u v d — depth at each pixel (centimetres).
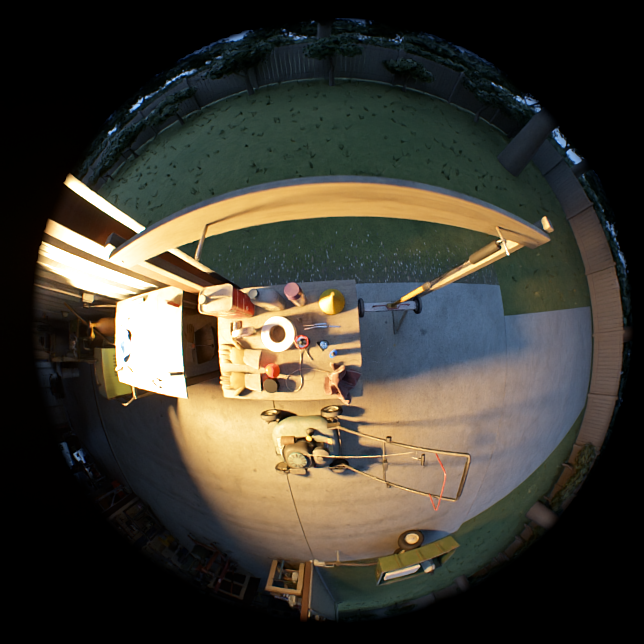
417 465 153.0
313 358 86.1
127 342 74.0
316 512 144.5
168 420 151.1
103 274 46.1
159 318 78.3
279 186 22.3
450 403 160.3
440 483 149.4
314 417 147.7
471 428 157.2
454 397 160.9
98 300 67.9
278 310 86.5
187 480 141.6
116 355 74.5
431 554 73.4
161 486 133.8
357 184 22.8
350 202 27.2
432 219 30.8
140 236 21.5
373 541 136.5
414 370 163.2
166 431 149.1
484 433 156.2
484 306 170.7
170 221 21.8
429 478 150.7
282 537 135.6
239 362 83.0
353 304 88.7
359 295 168.7
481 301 171.1
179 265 59.7
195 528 123.7
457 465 152.0
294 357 86.0
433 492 147.8
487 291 172.5
